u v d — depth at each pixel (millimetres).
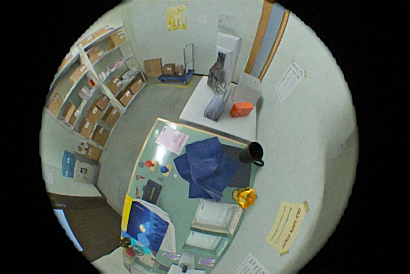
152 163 374
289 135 234
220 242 273
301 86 149
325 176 55
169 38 994
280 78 284
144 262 170
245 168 399
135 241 241
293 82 190
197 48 1194
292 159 198
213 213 332
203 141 440
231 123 482
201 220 320
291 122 228
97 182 992
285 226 107
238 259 154
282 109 290
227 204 325
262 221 210
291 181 173
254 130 472
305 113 152
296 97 190
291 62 160
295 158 185
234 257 181
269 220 182
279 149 282
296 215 95
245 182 377
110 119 1177
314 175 93
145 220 304
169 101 1558
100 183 997
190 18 546
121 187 1034
